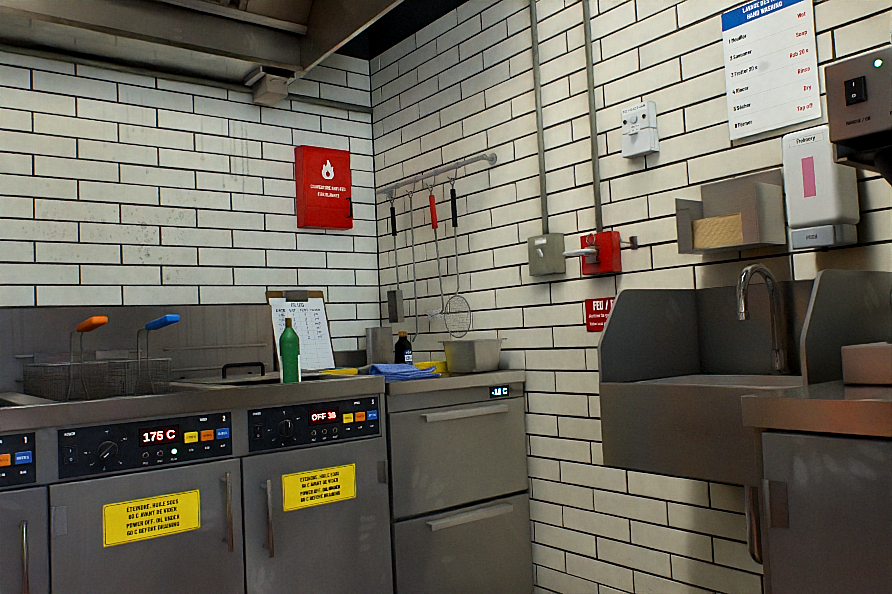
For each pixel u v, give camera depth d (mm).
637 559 1944
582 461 2094
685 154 1824
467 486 2101
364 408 1914
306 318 2685
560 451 2162
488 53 2405
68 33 2134
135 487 1556
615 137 1994
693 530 1811
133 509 1550
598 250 1990
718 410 1325
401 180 2804
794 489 911
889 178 1062
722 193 1732
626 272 1972
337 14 2345
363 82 2953
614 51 1996
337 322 2802
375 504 1912
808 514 897
